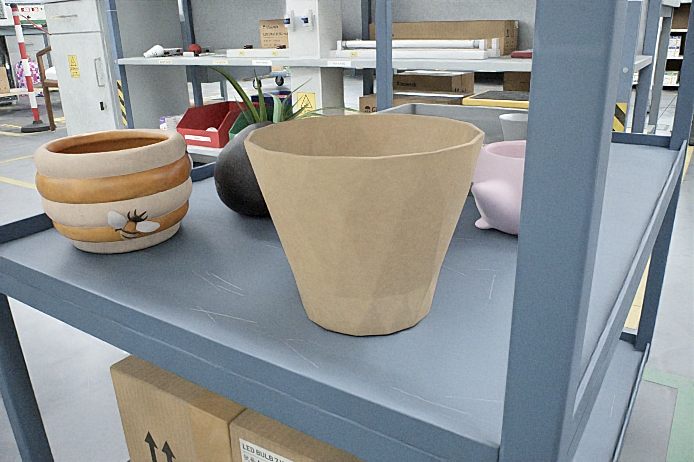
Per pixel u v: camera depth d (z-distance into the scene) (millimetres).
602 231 532
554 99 182
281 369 306
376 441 282
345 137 433
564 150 186
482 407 296
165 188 498
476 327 373
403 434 270
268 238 540
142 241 510
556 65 179
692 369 1149
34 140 3878
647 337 954
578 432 286
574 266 196
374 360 340
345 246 324
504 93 1693
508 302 404
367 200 305
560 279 200
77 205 472
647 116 4085
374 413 277
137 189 477
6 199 2498
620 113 1677
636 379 890
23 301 471
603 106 176
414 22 2323
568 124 182
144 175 480
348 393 283
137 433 555
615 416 809
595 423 797
